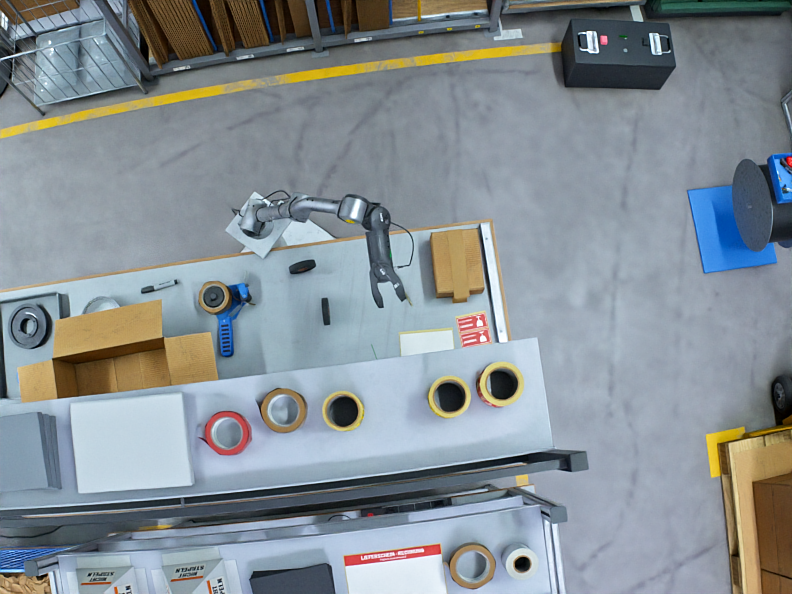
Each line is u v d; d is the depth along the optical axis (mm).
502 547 2032
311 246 2892
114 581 1953
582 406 3631
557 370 3659
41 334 2822
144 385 2813
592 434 3610
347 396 2064
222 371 2824
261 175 3822
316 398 2140
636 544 3524
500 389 2138
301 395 2107
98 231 3789
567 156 3821
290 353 2832
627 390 3640
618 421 3618
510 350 2154
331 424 2026
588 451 3598
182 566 2013
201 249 3768
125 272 2885
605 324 3690
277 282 2873
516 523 2042
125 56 3810
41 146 3867
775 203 3175
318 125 3858
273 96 3886
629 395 3636
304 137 3849
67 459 2117
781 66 3898
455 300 2855
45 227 3797
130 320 2680
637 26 3632
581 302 3708
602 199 3785
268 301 2862
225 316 2853
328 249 2889
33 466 2026
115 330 2663
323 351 2832
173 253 3766
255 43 3766
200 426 2130
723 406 3620
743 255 3723
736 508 3401
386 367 2151
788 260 3729
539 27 3933
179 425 2100
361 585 2019
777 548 3158
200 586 1914
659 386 3640
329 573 1990
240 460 2115
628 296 3709
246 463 2114
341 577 2024
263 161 3833
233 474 2109
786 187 2960
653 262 3734
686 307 3698
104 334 2658
